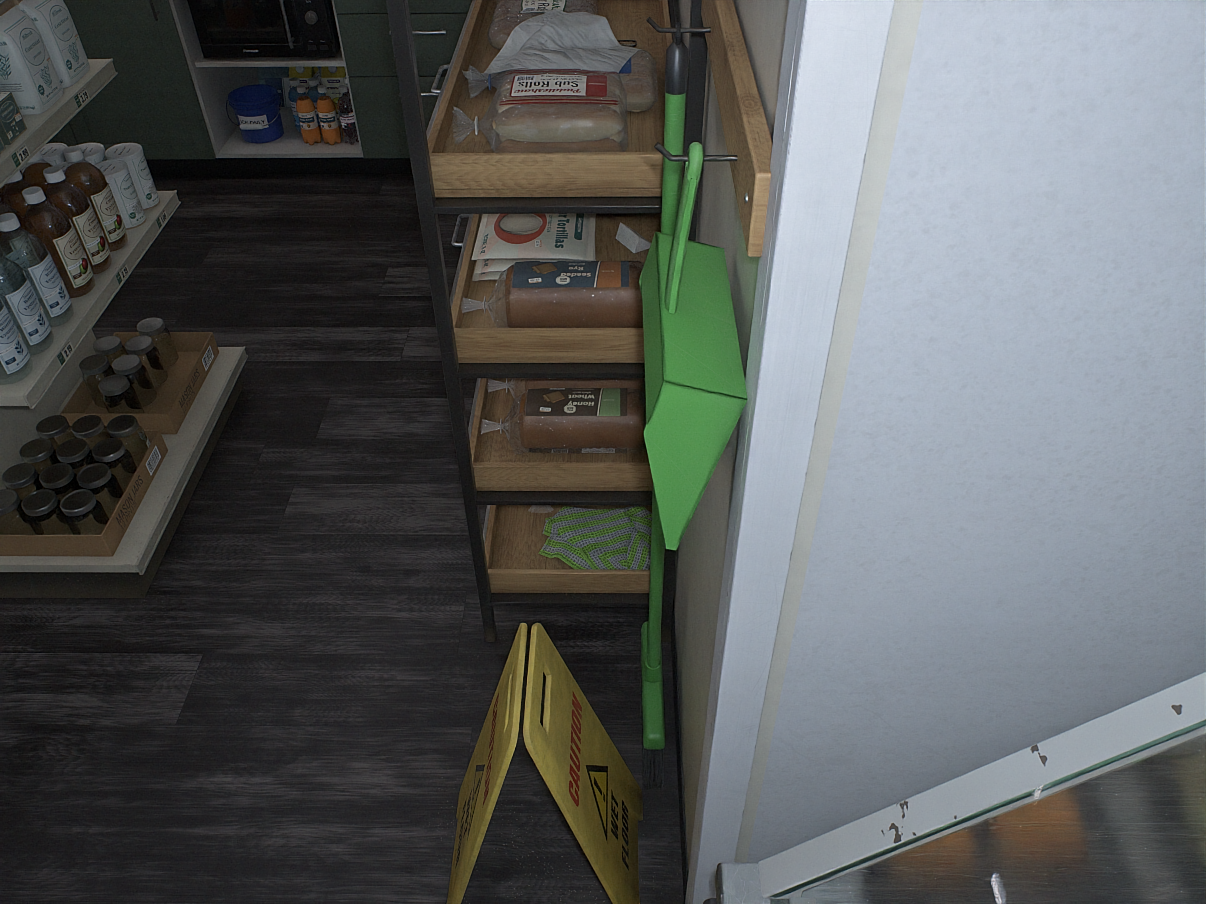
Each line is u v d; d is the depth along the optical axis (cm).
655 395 81.7
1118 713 81.9
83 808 184.6
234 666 208.5
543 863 175.6
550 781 132.1
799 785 119.8
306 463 256.8
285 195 370.8
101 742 195.1
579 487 183.2
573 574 200.7
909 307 71.4
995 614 96.1
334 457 258.4
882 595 94.3
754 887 101.0
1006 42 58.3
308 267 331.1
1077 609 95.3
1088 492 84.2
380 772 189.4
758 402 76.3
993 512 86.1
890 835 92.5
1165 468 82.2
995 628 97.6
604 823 154.2
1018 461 81.8
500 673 206.4
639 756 191.4
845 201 64.3
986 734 111.2
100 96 356.0
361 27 337.1
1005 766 87.2
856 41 57.2
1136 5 56.8
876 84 59.0
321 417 271.0
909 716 108.8
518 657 136.1
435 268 147.6
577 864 175.3
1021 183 64.5
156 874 174.9
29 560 214.9
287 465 256.3
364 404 275.1
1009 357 74.4
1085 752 82.3
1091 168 63.7
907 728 110.5
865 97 59.5
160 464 237.7
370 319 307.1
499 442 192.7
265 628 216.1
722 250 98.9
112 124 363.3
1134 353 74.0
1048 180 64.4
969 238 67.4
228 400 271.1
